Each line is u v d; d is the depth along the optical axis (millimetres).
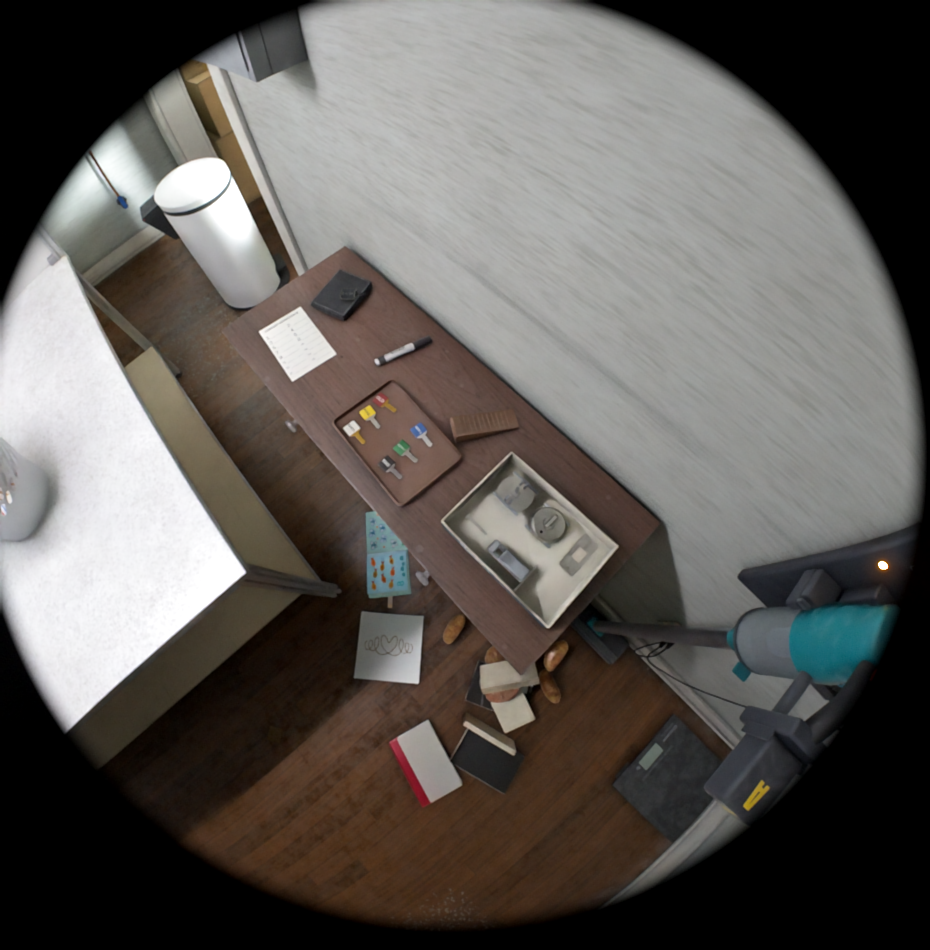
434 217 624
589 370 592
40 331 991
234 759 1242
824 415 347
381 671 1325
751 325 353
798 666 413
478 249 598
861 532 384
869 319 261
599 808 1170
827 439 359
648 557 852
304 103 656
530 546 688
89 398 901
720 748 1212
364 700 1310
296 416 790
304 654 1365
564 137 366
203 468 1372
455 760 1216
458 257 652
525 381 759
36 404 903
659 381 498
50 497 813
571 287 506
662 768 1181
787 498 448
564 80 322
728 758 368
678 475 591
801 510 441
